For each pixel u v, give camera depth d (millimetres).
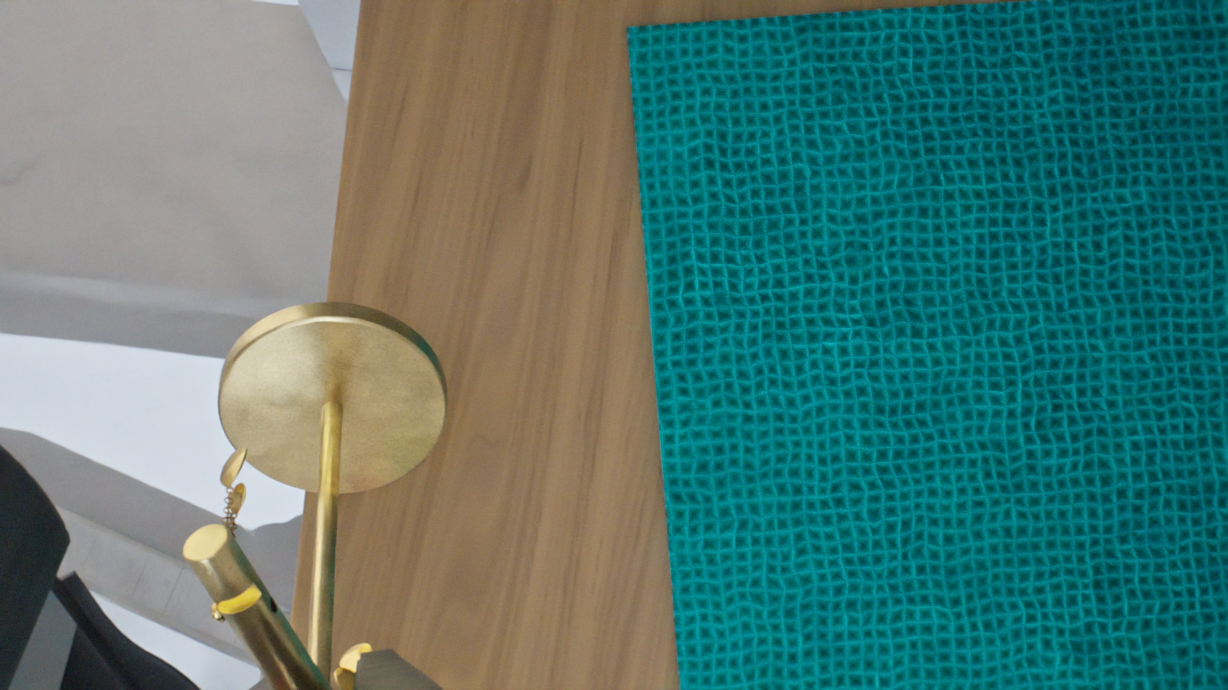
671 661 740
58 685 348
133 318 1541
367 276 746
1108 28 757
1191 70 757
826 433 744
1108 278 750
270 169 1551
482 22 753
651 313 745
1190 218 752
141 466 1534
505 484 743
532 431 744
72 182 1546
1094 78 755
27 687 337
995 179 751
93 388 1537
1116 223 751
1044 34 756
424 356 613
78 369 1538
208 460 1536
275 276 1546
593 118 752
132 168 1548
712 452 742
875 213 750
